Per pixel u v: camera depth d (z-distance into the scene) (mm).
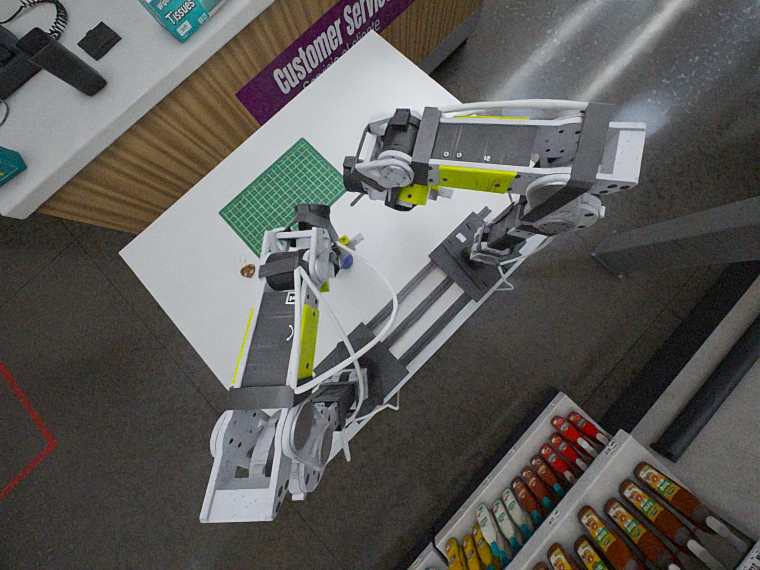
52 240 1553
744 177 1408
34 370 1437
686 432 950
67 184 620
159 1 529
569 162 241
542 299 1362
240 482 178
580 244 1396
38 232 1566
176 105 672
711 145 1444
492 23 1634
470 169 212
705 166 1427
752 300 1129
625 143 184
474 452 1267
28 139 583
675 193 1413
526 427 1221
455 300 662
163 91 612
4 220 1590
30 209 585
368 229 703
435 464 1267
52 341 1458
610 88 1527
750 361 965
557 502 1105
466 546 1063
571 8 1623
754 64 1505
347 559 1224
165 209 859
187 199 743
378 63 781
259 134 764
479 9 1398
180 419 1359
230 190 741
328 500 1266
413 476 1264
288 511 1267
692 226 953
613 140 193
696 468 873
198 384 1382
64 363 1435
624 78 1532
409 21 1078
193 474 1314
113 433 1364
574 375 1298
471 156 216
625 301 1340
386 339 626
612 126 186
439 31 1278
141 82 592
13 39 596
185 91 664
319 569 1223
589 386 1287
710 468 847
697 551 611
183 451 1334
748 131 1446
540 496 989
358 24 904
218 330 681
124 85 593
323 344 662
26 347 1460
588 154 182
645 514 724
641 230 1203
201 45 604
